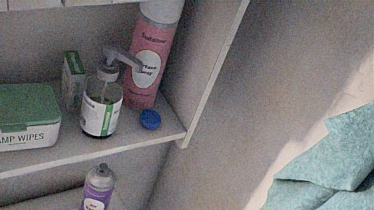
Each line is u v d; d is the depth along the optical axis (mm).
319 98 754
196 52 765
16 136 700
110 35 819
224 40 696
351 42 677
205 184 1121
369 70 663
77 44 801
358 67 677
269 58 827
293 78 791
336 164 624
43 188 1117
